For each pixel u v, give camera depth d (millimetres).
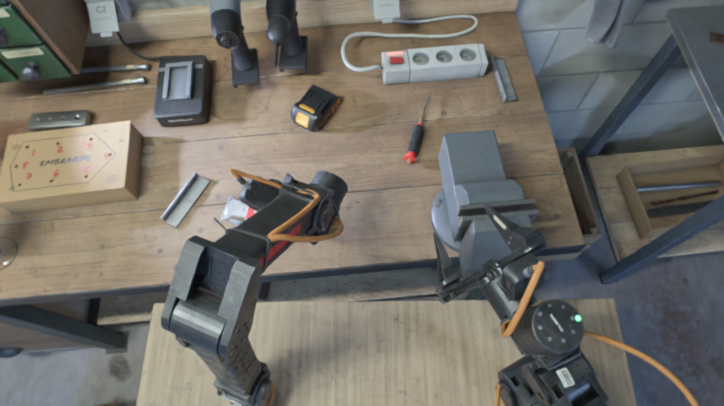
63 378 1699
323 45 1147
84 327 1510
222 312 499
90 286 911
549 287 1805
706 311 1756
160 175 1008
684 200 1736
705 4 1242
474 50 1069
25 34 873
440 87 1089
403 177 996
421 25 1167
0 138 1055
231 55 1061
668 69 1487
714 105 1122
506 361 855
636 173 1773
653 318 1749
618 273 1676
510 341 869
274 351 869
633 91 1490
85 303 1611
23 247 947
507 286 583
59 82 1116
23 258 937
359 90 1090
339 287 1616
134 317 1586
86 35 1037
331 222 807
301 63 1048
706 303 1768
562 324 552
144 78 1101
